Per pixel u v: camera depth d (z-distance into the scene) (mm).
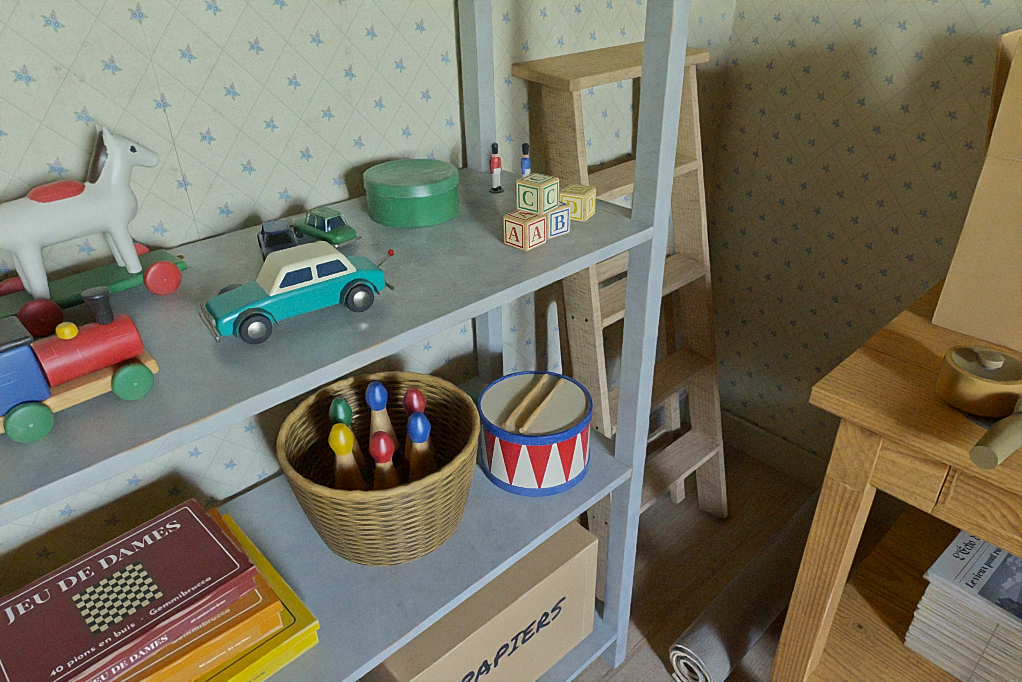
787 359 1818
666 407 1723
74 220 704
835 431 1791
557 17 1231
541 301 1492
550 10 1214
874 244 1544
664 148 887
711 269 1892
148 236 895
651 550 1709
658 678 1418
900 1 1339
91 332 582
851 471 952
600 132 1422
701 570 1653
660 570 1656
